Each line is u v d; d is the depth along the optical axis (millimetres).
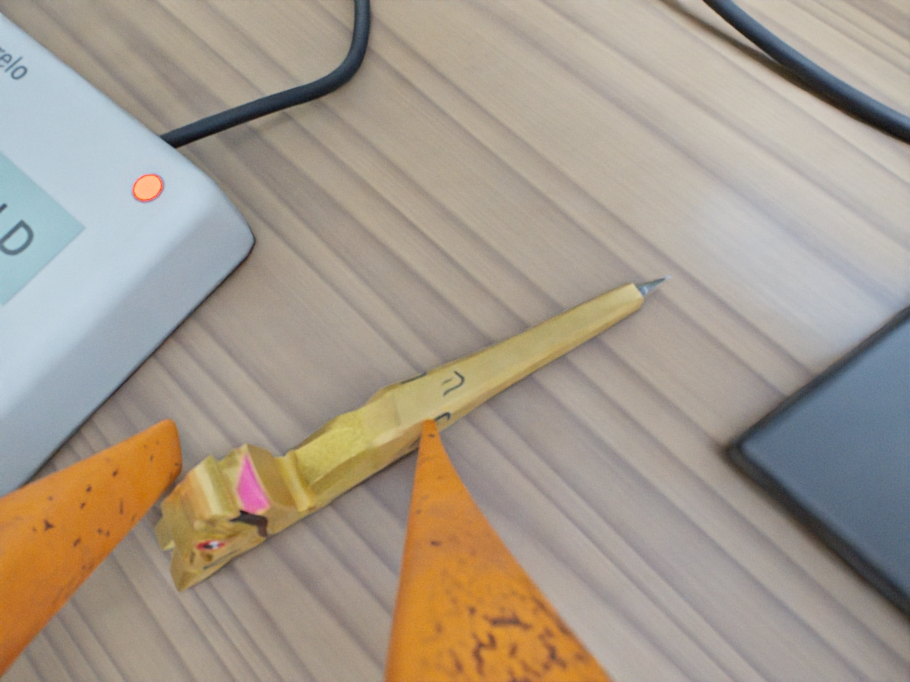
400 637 75
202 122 201
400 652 73
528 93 216
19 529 103
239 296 200
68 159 173
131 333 177
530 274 194
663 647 159
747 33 208
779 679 154
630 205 199
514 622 75
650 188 200
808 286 186
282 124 220
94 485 123
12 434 164
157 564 175
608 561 166
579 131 209
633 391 180
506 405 182
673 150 204
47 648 170
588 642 160
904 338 165
